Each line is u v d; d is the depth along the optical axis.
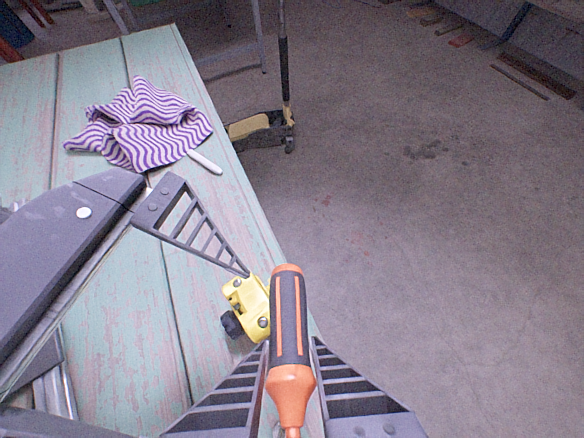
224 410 0.105
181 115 0.419
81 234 0.109
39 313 0.102
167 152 0.395
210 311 0.278
